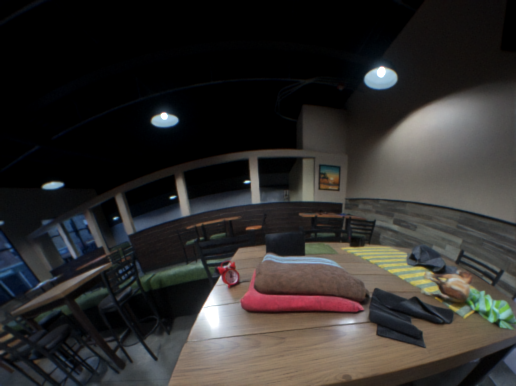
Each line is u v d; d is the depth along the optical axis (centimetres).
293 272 29.5
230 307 30.5
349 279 29.9
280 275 27.9
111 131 173.2
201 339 24.0
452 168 107.2
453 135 86.5
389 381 21.3
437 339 23.8
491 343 22.9
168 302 189.3
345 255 55.9
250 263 49.5
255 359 21.3
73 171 238.6
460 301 30.8
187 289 184.8
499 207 80.3
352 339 24.0
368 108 175.5
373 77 84.7
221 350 22.3
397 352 21.9
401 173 182.5
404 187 188.8
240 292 34.9
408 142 143.3
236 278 37.3
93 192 372.5
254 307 27.5
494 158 65.2
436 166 124.3
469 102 56.0
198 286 185.8
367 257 54.2
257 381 18.8
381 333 24.5
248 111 304.3
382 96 135.8
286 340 23.8
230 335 24.7
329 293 28.5
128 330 151.8
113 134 198.9
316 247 61.8
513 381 98.4
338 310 28.2
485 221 97.6
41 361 128.9
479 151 73.3
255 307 27.5
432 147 115.9
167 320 205.4
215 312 29.4
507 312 27.1
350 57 102.3
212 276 131.2
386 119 155.1
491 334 24.8
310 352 22.2
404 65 79.5
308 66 149.7
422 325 26.6
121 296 109.4
